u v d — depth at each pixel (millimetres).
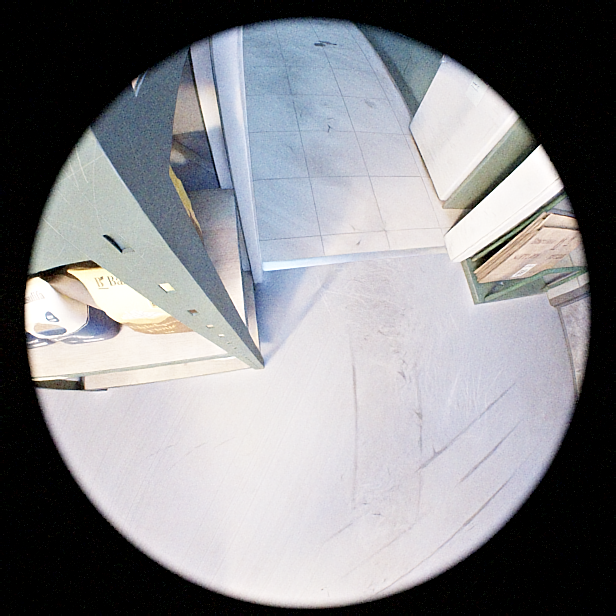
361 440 947
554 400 1103
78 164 53
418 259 1194
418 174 1348
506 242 1104
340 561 818
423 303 1135
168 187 104
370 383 1009
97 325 356
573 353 1147
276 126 1307
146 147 81
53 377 392
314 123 1349
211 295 175
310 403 959
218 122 377
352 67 1569
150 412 873
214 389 927
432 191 1328
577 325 1114
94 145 50
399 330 1085
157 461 833
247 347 394
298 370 985
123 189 67
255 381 954
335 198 1223
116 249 94
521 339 1162
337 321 1059
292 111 1356
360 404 982
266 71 1441
